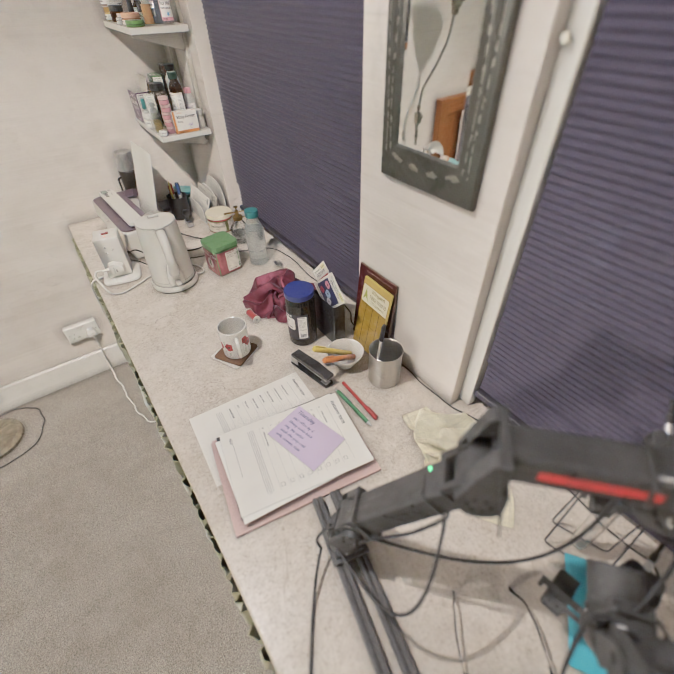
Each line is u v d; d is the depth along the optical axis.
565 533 0.787
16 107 1.505
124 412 2.052
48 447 1.906
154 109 1.507
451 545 0.773
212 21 1.325
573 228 0.633
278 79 1.141
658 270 0.561
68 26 1.472
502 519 0.807
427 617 0.688
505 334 0.832
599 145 0.562
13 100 1.491
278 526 0.804
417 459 0.910
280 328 1.253
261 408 1.022
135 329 1.258
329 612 0.695
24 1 1.381
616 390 0.683
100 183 1.787
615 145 0.543
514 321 0.799
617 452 0.434
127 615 1.403
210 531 0.890
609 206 0.581
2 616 1.410
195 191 1.827
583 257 0.638
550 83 0.571
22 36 1.420
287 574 0.740
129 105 1.699
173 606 1.420
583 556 0.757
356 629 0.677
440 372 1.012
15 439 1.916
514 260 0.736
